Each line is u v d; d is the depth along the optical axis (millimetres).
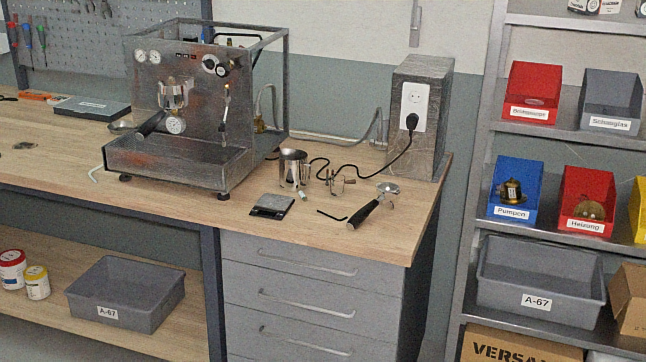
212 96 1961
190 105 2003
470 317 2059
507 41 2077
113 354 2598
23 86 2830
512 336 2163
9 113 2571
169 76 1878
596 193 2013
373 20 2212
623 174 2143
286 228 1791
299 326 1962
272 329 2006
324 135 2408
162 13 2436
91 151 2246
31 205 3205
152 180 2048
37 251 2954
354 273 1776
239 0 2351
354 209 1901
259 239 1871
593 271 2201
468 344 2204
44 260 2888
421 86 1941
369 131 2239
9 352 2596
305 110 2450
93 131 2416
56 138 2346
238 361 2121
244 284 1966
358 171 2130
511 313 2070
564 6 1725
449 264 2521
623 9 1704
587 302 1947
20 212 3255
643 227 1871
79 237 3184
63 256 2921
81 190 1990
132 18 2491
